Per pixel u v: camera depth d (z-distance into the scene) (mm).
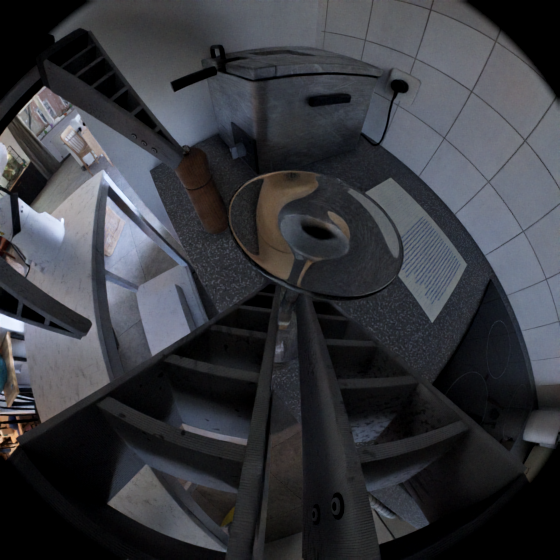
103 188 421
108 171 1813
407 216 371
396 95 288
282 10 195
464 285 314
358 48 260
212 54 216
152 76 237
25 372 516
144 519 106
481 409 203
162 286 1107
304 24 254
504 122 122
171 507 139
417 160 394
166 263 1323
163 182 412
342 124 331
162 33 150
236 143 360
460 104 188
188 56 240
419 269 327
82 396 207
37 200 1909
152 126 66
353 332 59
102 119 55
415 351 275
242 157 380
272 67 169
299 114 267
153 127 66
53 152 1895
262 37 268
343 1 141
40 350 224
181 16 131
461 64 111
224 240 349
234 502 703
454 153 285
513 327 260
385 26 155
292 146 330
